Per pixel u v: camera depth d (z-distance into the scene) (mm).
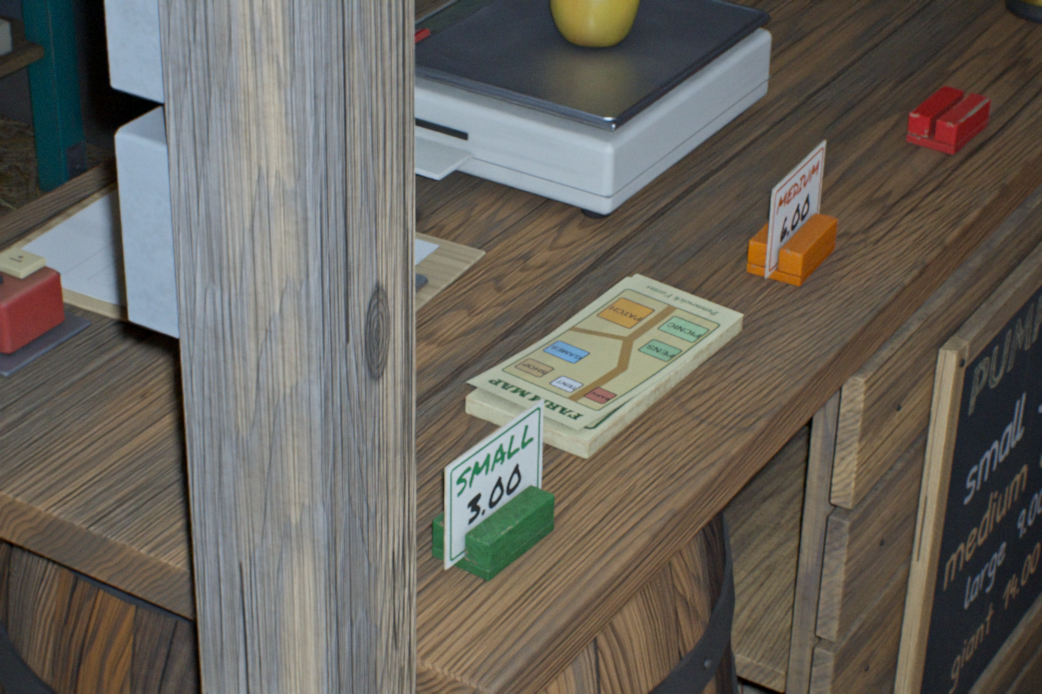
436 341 1665
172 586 1436
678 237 1810
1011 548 2318
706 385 1621
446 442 1551
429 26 2014
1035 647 2579
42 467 1515
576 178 1807
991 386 2083
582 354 1625
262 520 1176
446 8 2075
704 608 1700
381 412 1173
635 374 1603
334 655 1205
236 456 1166
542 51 1887
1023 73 2097
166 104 1085
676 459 1539
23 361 1618
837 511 1886
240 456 1164
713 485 1532
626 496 1500
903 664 2104
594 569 1431
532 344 1664
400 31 1084
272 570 1189
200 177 1093
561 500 1495
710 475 1526
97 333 1665
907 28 2181
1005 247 2026
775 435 1606
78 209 1821
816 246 1754
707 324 1659
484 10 1959
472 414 1579
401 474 1210
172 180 1104
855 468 1848
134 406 1581
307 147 1050
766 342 1674
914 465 1981
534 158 1821
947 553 2119
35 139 3819
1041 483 2347
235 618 1222
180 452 1534
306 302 1091
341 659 1213
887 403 1867
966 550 2173
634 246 1796
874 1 2237
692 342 1640
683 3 1981
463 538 1419
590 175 1798
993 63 2115
